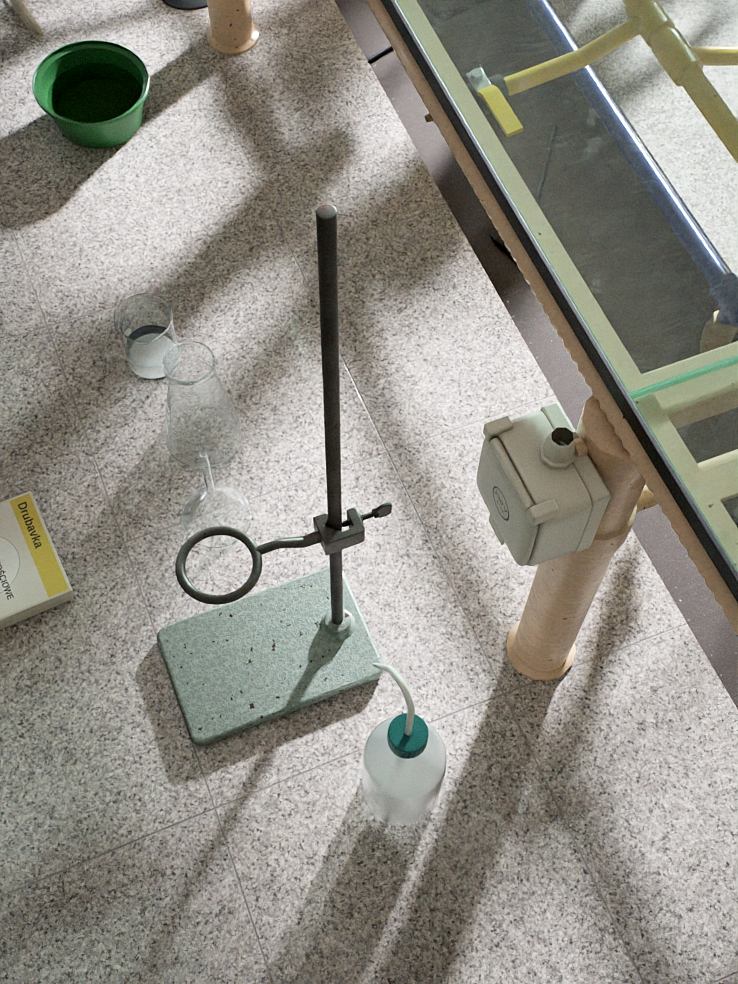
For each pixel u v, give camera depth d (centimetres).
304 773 115.7
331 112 156.4
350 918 109.7
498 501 87.5
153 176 150.9
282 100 157.3
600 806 114.7
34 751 116.5
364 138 154.4
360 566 126.0
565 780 115.7
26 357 137.9
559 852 112.6
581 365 83.6
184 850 112.3
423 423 134.4
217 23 158.1
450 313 141.7
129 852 112.2
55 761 116.1
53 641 121.8
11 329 139.7
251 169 151.7
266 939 108.8
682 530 77.6
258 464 131.7
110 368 137.4
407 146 153.9
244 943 108.6
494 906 110.3
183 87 158.0
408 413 135.0
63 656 121.0
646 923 109.9
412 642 122.1
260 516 128.7
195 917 109.6
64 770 115.7
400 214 148.6
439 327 140.7
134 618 123.0
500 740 117.5
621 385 80.0
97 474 130.9
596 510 83.6
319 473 131.3
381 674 119.4
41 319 140.5
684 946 109.1
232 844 112.6
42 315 140.7
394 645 121.9
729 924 110.0
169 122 155.2
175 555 126.4
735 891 111.4
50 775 115.5
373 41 176.6
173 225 147.3
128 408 134.9
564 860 112.3
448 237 147.0
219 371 137.4
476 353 139.0
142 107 152.4
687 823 114.1
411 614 123.5
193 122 155.2
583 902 110.6
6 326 139.9
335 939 108.9
